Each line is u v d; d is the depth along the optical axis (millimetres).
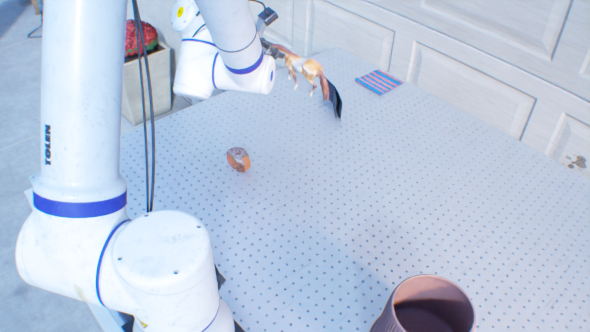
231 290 1042
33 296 1892
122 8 695
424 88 1802
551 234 1186
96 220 729
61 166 700
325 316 997
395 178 1345
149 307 707
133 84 2663
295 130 1511
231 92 1678
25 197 2349
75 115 683
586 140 1370
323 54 1921
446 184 1330
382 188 1312
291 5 2221
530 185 1334
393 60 1865
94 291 725
